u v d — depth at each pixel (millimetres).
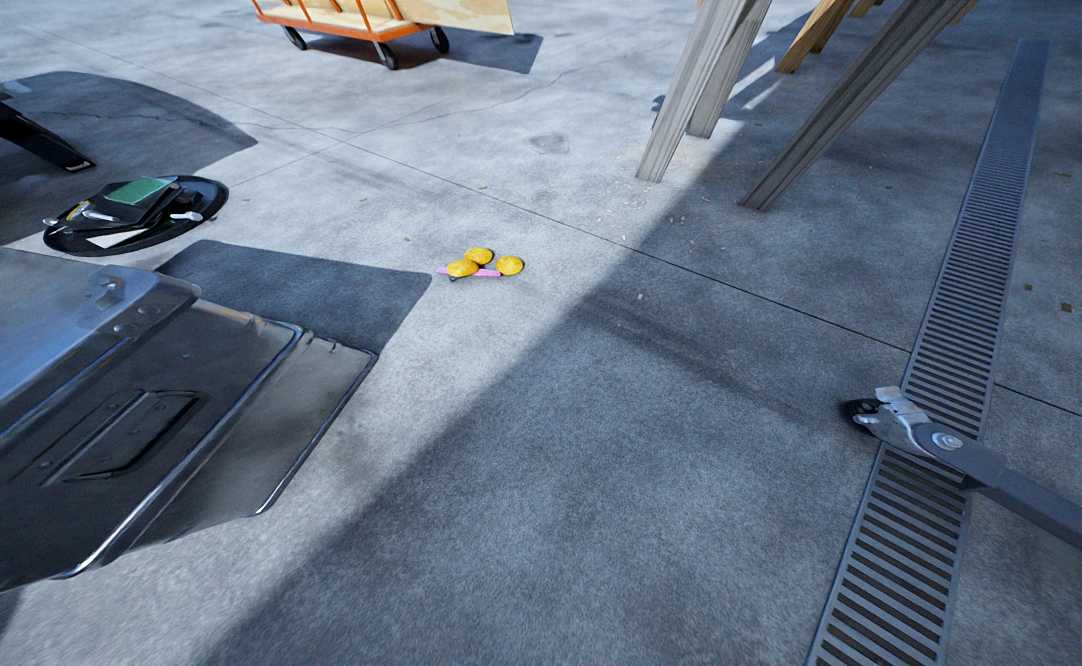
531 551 402
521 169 938
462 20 1219
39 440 230
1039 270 631
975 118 998
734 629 353
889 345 554
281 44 1862
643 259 697
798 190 819
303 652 357
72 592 398
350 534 421
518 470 458
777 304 611
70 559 265
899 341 553
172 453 313
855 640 344
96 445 254
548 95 1251
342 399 521
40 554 248
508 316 622
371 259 736
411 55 1630
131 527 294
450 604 376
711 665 338
